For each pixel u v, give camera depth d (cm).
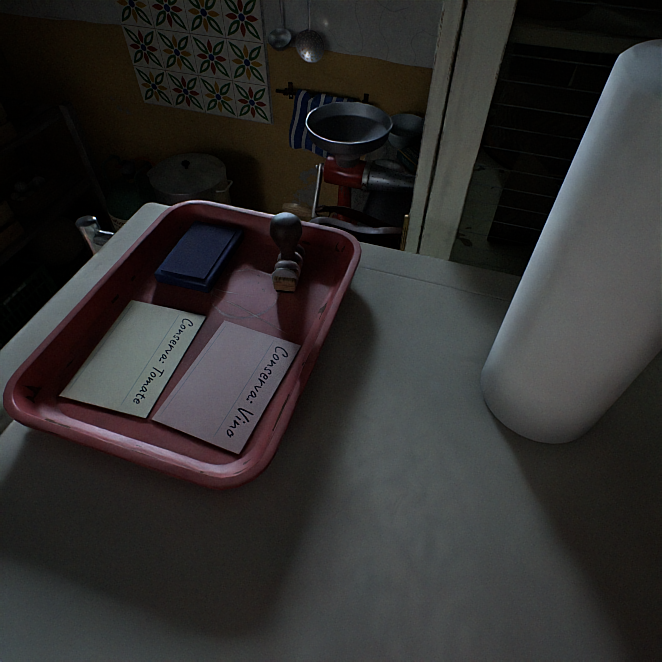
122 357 36.6
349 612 26.1
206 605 26.3
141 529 28.9
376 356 37.5
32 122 194.1
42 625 25.6
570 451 32.4
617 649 25.1
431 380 36.1
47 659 24.6
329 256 44.3
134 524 29.0
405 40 157.0
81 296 42.0
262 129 198.4
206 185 182.5
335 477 31.1
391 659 24.8
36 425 30.5
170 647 25.0
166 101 201.5
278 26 166.3
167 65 189.1
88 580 27.0
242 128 201.1
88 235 51.2
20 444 32.4
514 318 29.0
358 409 34.4
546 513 29.7
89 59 199.8
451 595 26.7
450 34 38.3
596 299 22.9
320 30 163.0
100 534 28.7
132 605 26.3
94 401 34.0
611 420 34.0
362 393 35.3
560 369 27.0
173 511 29.6
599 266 21.8
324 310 39.7
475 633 25.5
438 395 35.2
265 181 217.9
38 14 191.9
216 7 166.9
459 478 31.1
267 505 29.9
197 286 40.8
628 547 28.4
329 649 25.0
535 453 32.3
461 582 27.1
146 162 212.8
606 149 19.6
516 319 28.7
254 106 190.4
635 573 27.5
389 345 38.2
